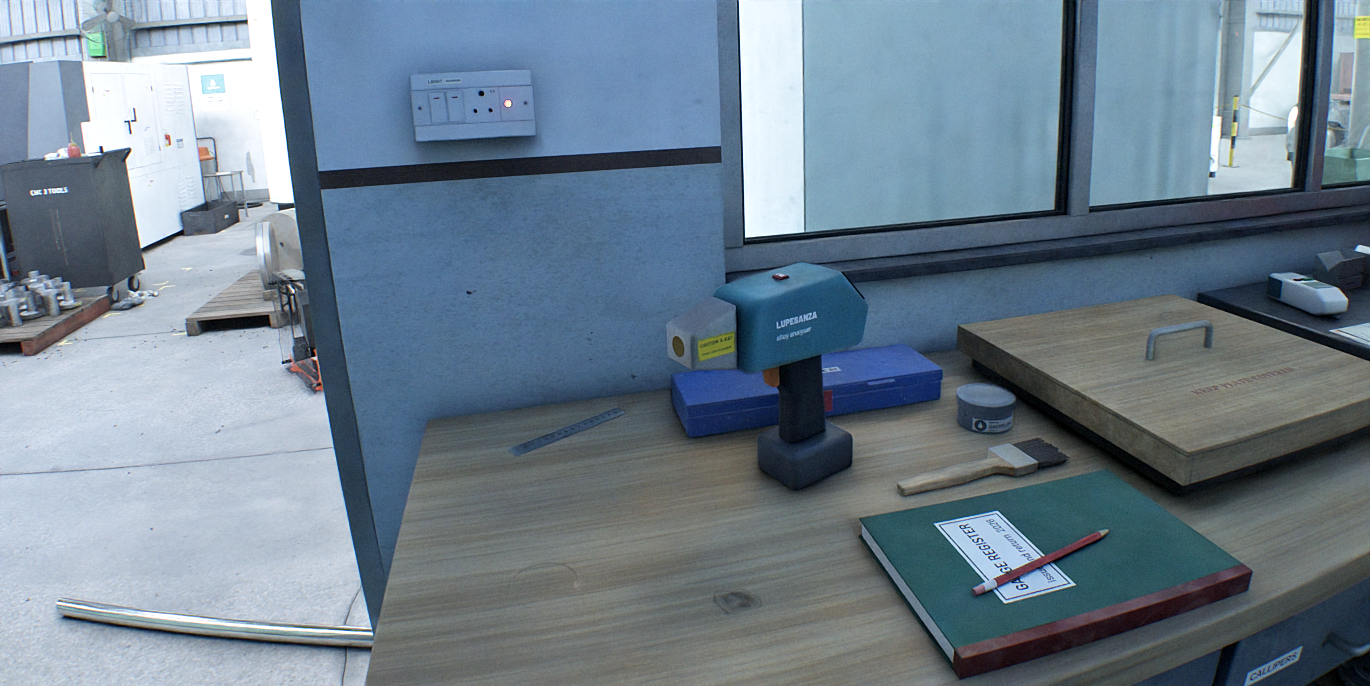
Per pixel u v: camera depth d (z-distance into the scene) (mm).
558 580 676
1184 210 1343
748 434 950
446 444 949
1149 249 1294
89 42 8098
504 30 963
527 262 1028
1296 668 657
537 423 1003
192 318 4030
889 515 723
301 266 4904
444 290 1007
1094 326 1077
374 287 984
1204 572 595
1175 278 1324
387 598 650
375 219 968
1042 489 751
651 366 1102
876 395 999
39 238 4486
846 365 1044
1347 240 1438
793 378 806
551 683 550
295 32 902
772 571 680
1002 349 1009
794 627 605
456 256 1003
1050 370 928
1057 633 547
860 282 1161
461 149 978
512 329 1041
